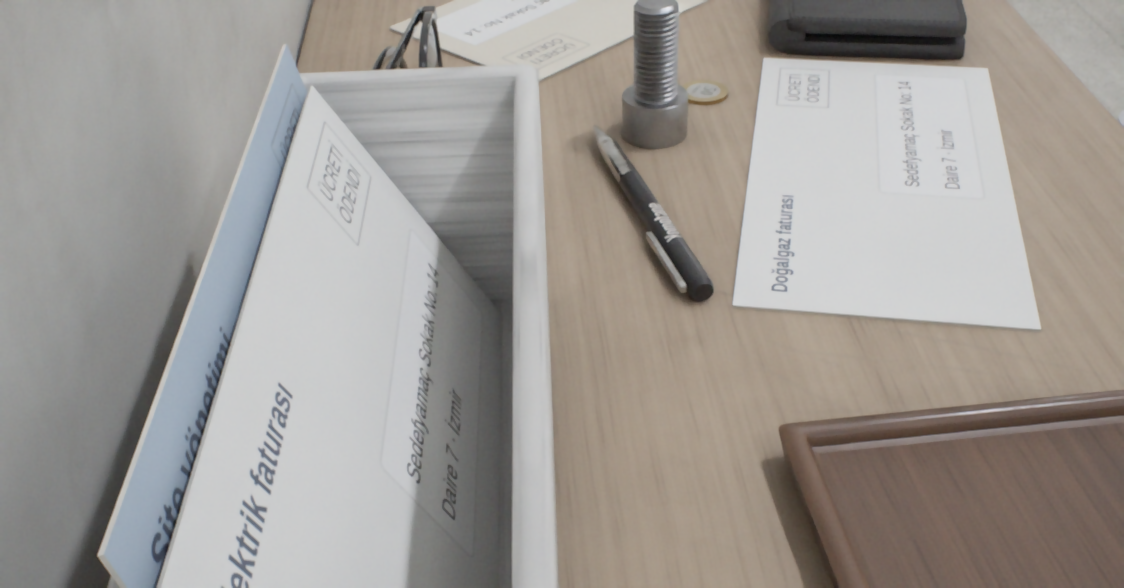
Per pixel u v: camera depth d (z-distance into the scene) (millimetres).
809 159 559
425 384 374
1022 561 355
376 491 318
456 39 676
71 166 320
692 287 471
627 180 534
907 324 460
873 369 439
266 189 351
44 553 286
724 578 364
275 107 376
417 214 431
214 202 470
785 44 647
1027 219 515
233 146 509
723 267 494
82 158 328
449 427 374
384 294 378
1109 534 362
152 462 249
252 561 260
